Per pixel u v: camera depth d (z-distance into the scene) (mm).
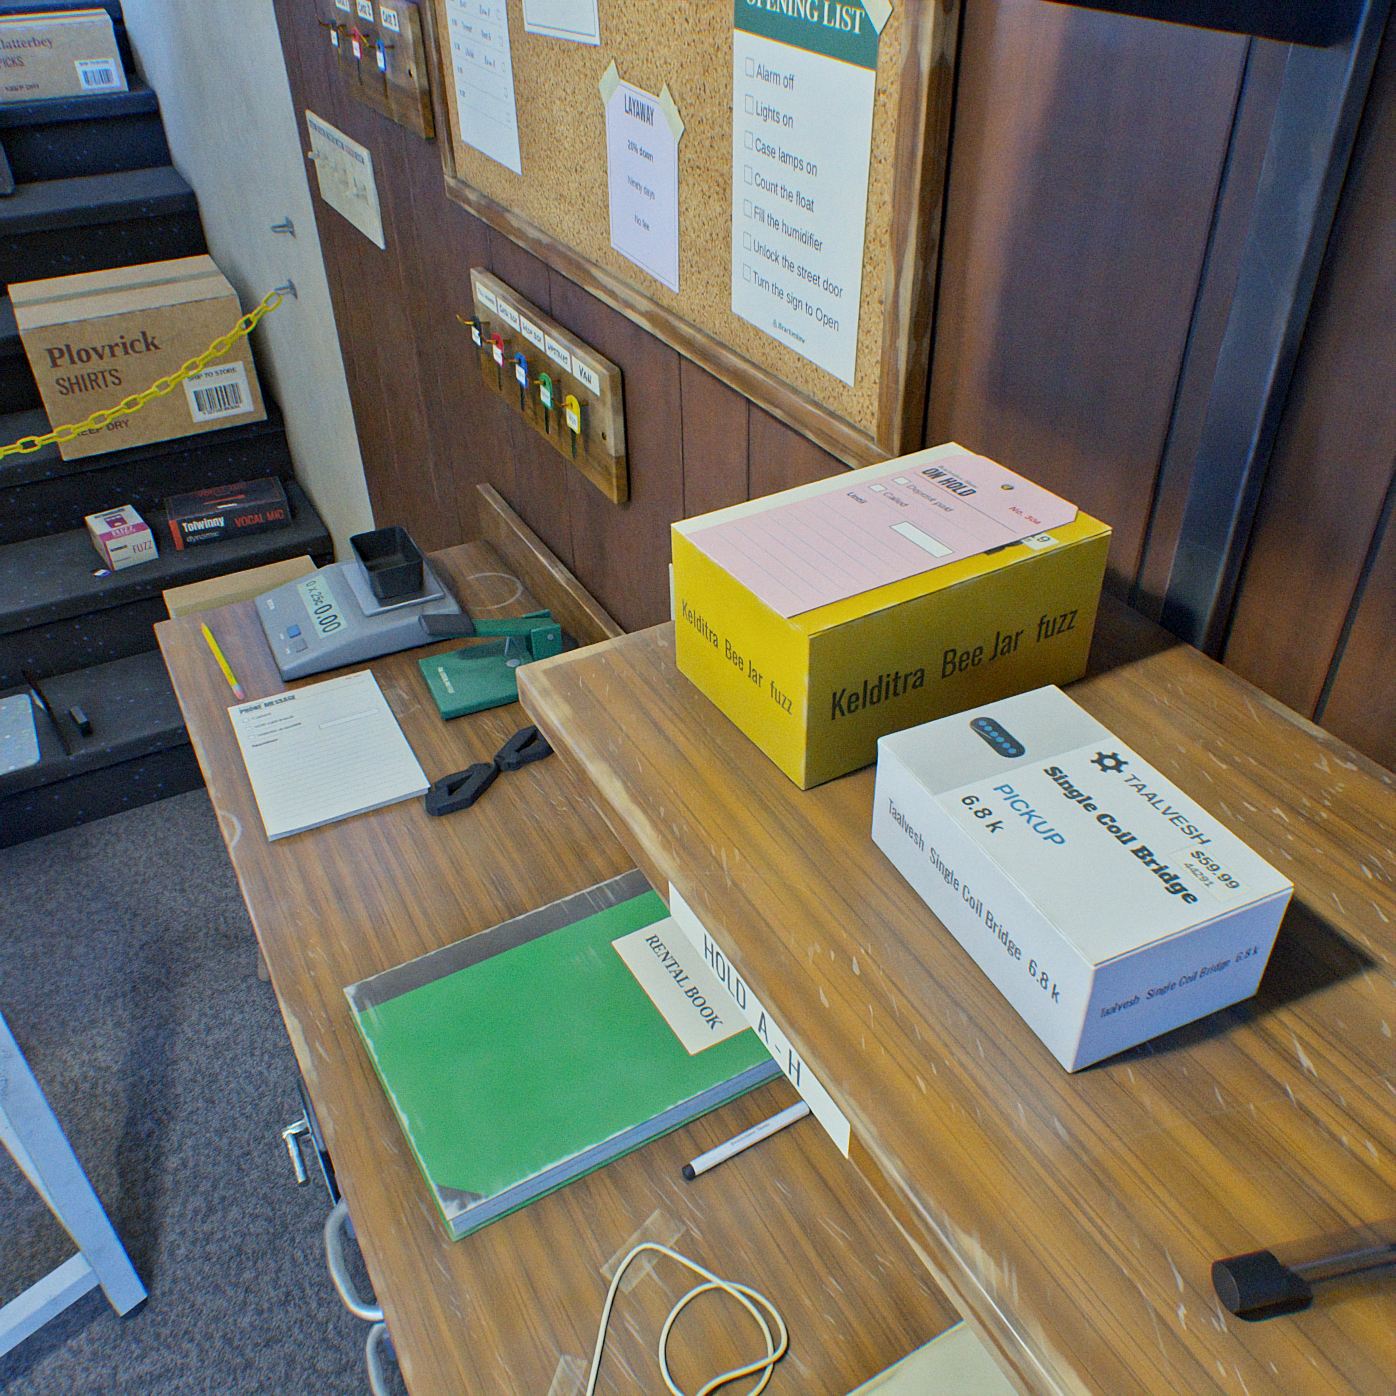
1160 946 336
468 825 1081
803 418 752
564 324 1111
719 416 895
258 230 2386
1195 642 529
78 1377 1596
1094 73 508
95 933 2227
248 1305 1667
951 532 472
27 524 2686
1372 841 429
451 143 1196
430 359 1550
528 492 1351
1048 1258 310
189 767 2516
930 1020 371
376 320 1744
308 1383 1583
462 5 1067
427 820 1087
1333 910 403
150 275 2701
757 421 846
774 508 491
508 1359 709
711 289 822
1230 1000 370
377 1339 1012
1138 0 360
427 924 986
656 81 807
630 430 1048
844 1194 787
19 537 2692
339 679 1254
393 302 1630
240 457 2828
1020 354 595
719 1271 748
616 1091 824
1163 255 504
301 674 1258
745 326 797
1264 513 497
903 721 467
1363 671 477
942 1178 328
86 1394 1579
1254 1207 320
